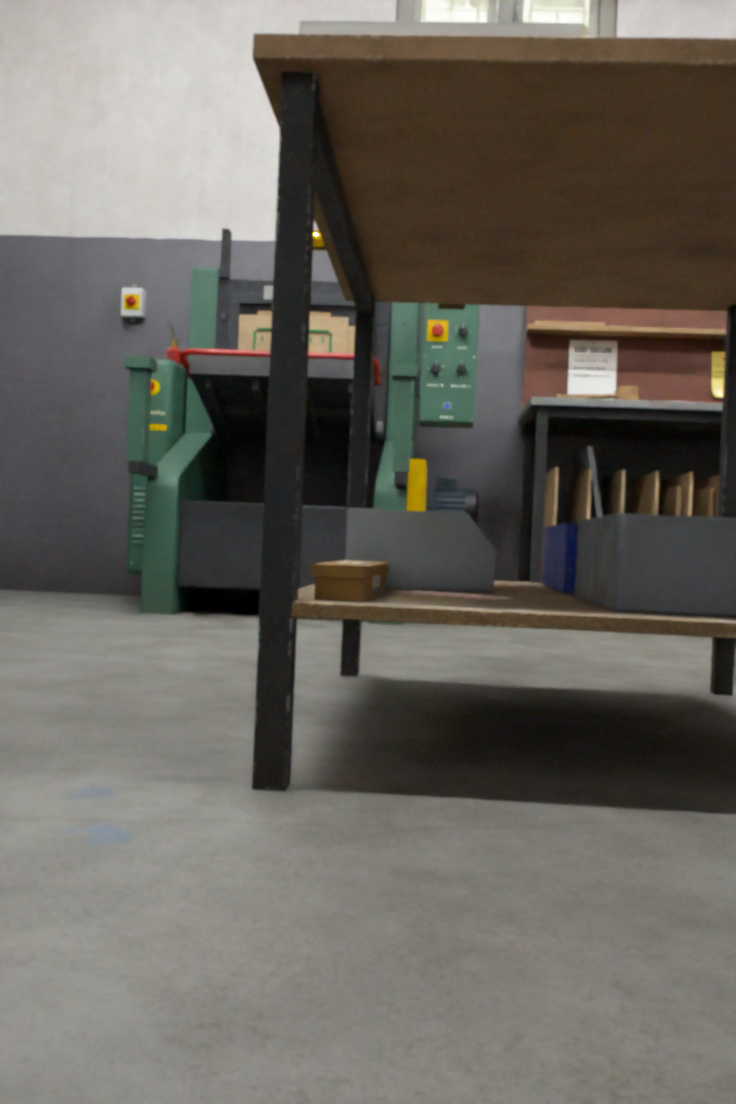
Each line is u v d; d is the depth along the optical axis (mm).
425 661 2699
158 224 4974
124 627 3301
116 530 4990
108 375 4992
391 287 2257
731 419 2279
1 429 5028
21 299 5020
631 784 1359
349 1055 609
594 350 4796
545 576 2166
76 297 5002
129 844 1003
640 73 1204
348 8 4911
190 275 4964
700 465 4805
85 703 1813
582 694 2200
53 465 5010
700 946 803
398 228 1834
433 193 1644
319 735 1608
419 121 1367
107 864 940
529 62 1189
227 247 4416
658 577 1297
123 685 2046
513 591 1809
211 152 4956
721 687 2281
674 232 1790
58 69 5006
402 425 3647
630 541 1299
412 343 4424
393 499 3870
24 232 5018
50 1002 661
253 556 3956
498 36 1190
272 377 1238
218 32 4953
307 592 1467
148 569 3933
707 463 4803
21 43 5018
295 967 731
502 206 1692
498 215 1739
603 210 1691
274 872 938
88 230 4997
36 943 754
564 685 2335
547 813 1190
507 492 4865
